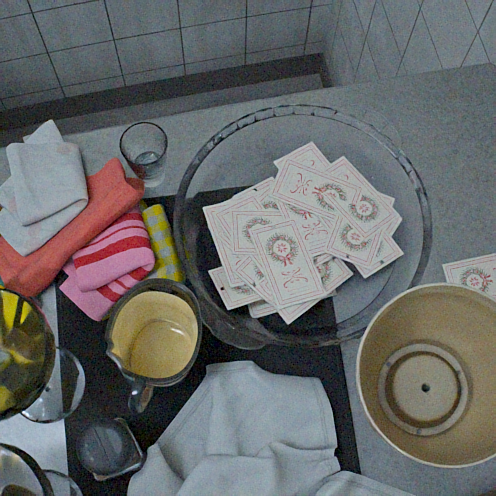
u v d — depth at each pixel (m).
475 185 0.816
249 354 0.748
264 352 0.749
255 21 1.708
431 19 1.131
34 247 0.759
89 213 0.743
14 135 1.908
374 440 0.725
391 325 0.715
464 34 1.022
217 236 0.749
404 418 0.725
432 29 1.136
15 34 1.556
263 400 0.721
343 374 0.743
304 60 1.911
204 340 0.751
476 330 0.713
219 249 0.744
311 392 0.724
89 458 0.625
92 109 1.915
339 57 1.740
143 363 0.736
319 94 0.848
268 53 1.846
